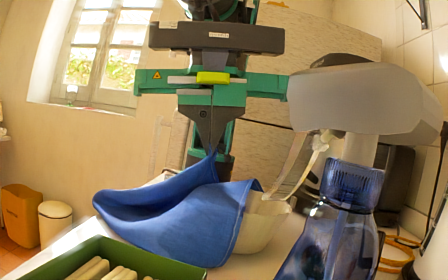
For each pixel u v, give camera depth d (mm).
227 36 216
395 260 298
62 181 1573
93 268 125
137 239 241
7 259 1154
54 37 1605
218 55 254
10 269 1083
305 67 699
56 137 1540
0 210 1421
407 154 454
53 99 1766
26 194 1530
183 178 312
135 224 255
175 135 740
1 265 1068
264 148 731
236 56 300
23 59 1490
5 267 1073
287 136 724
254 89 304
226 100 293
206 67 272
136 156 1522
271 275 252
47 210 1325
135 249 142
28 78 1505
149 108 1486
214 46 218
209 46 218
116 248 144
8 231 1372
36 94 1614
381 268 274
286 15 682
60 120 1525
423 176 472
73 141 1535
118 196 325
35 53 1481
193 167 311
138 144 1513
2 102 1540
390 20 664
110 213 315
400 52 609
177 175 315
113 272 127
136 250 142
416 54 522
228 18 277
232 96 292
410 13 527
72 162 1552
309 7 1362
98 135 1521
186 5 222
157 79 294
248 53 231
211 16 231
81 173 1556
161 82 295
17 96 1526
